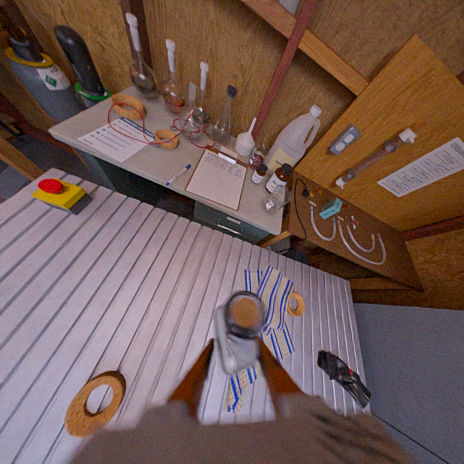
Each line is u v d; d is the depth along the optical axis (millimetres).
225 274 475
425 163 631
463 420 410
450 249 859
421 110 500
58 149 1183
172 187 503
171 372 335
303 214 687
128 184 773
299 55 520
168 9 504
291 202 690
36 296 304
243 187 621
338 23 448
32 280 318
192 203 1414
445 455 414
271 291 503
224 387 366
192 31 533
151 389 321
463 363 441
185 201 1414
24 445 241
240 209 566
